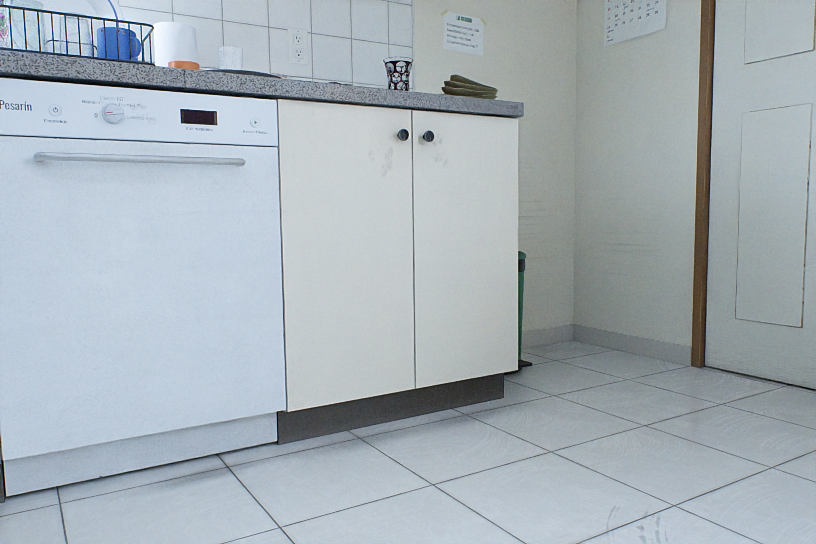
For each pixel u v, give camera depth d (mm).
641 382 2220
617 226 2697
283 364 1581
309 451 1621
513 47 2647
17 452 1297
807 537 1168
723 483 1401
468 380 1978
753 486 1384
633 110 2593
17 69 1235
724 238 2316
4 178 1251
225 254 1487
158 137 1390
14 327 1278
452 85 1913
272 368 1566
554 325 2882
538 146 2756
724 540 1162
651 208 2549
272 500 1348
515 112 1883
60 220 1307
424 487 1401
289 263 1575
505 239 1926
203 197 1451
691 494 1350
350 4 2251
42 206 1288
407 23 2375
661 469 1481
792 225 2105
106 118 1327
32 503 1349
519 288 2359
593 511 1280
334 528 1225
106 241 1354
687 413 1880
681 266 2450
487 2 2562
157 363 1425
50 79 1299
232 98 1466
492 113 1841
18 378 1288
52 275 1306
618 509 1287
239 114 1477
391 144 1700
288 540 1183
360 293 1683
